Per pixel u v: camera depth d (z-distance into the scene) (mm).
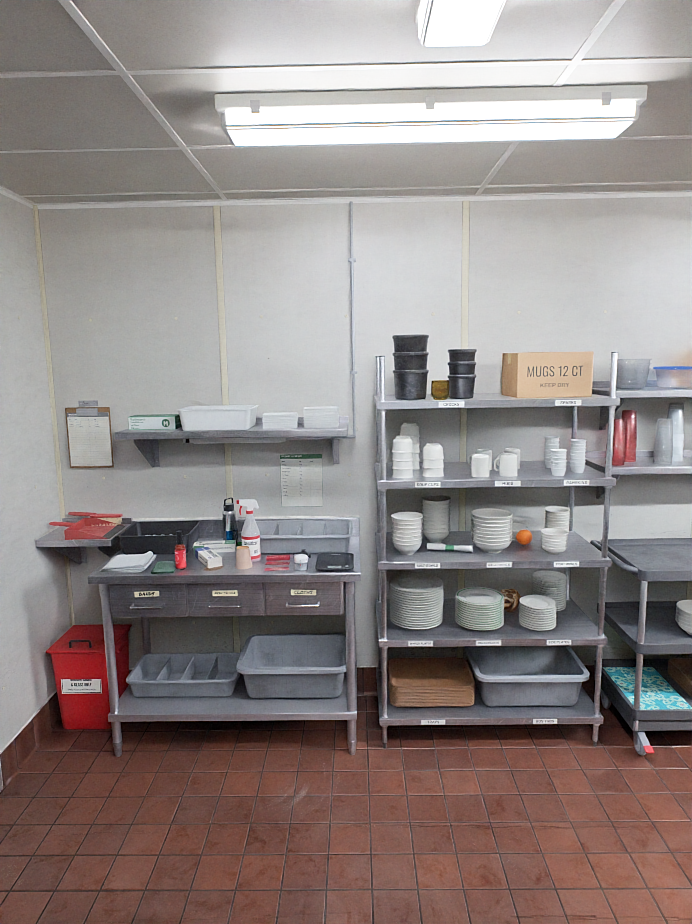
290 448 3250
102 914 2091
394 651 3418
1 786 2708
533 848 2343
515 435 3225
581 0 1390
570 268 3092
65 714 3134
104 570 2789
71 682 3097
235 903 2126
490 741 3001
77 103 1896
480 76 1757
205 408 3192
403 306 3130
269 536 2968
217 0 1368
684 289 3102
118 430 3245
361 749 2959
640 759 2850
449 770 2798
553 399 2677
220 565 2849
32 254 3054
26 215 3003
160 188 2832
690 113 2052
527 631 2929
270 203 3060
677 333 3135
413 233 3075
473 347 3158
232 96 1839
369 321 3144
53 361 3194
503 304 3123
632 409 3197
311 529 3239
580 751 2915
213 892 2172
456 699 2987
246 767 2838
